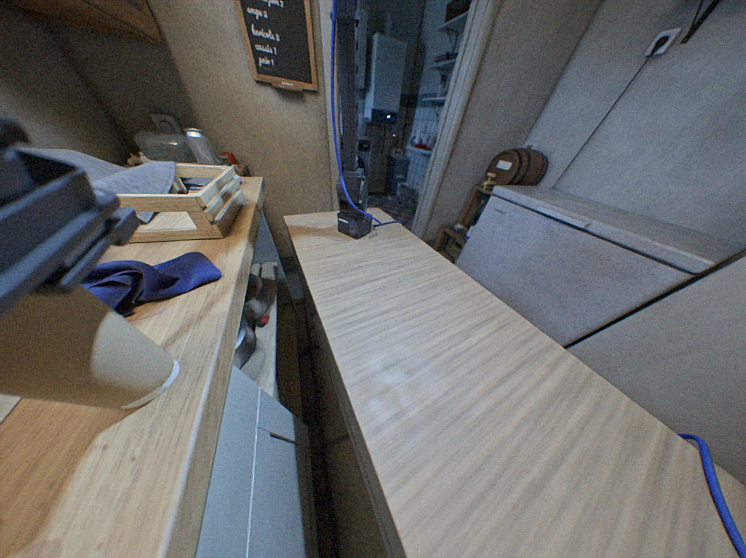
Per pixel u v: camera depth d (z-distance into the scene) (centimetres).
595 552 18.2
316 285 42.5
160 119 79.1
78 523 11.4
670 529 19.8
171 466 13.5
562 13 106.7
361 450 68.1
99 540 11.0
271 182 111.9
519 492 20.7
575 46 121.0
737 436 62.2
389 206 318.0
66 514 11.6
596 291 89.7
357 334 33.9
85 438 14.1
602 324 90.6
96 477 12.8
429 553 17.1
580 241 91.7
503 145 152.4
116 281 24.6
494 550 17.6
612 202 119.5
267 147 100.3
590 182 126.8
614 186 117.5
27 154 8.8
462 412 26.1
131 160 74.4
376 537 62.8
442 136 134.5
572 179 134.7
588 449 24.4
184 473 13.4
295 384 85.7
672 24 91.7
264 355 56.9
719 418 64.6
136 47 68.1
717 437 65.6
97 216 10.1
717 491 22.0
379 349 32.1
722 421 64.2
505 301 134.3
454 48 220.9
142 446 14.1
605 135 117.2
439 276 50.1
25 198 7.2
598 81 115.9
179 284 25.0
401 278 47.7
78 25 60.0
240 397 27.5
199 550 15.9
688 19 88.0
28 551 10.5
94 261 10.1
